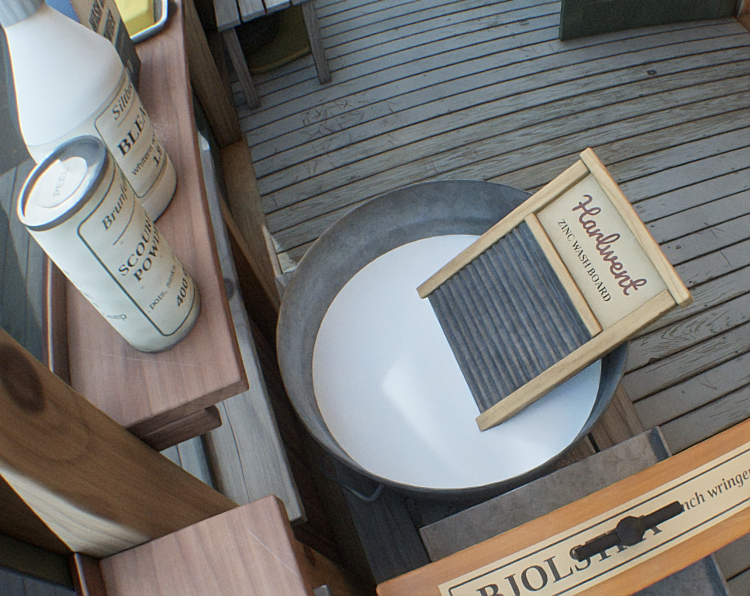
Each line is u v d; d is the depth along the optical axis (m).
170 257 0.406
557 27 2.390
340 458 0.859
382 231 1.114
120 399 0.425
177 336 0.439
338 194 1.987
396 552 1.073
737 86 2.271
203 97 1.850
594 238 0.980
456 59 2.285
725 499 0.513
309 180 2.014
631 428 1.177
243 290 1.417
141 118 0.430
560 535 0.499
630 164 2.060
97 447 0.353
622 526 0.462
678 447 1.646
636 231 0.929
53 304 0.432
